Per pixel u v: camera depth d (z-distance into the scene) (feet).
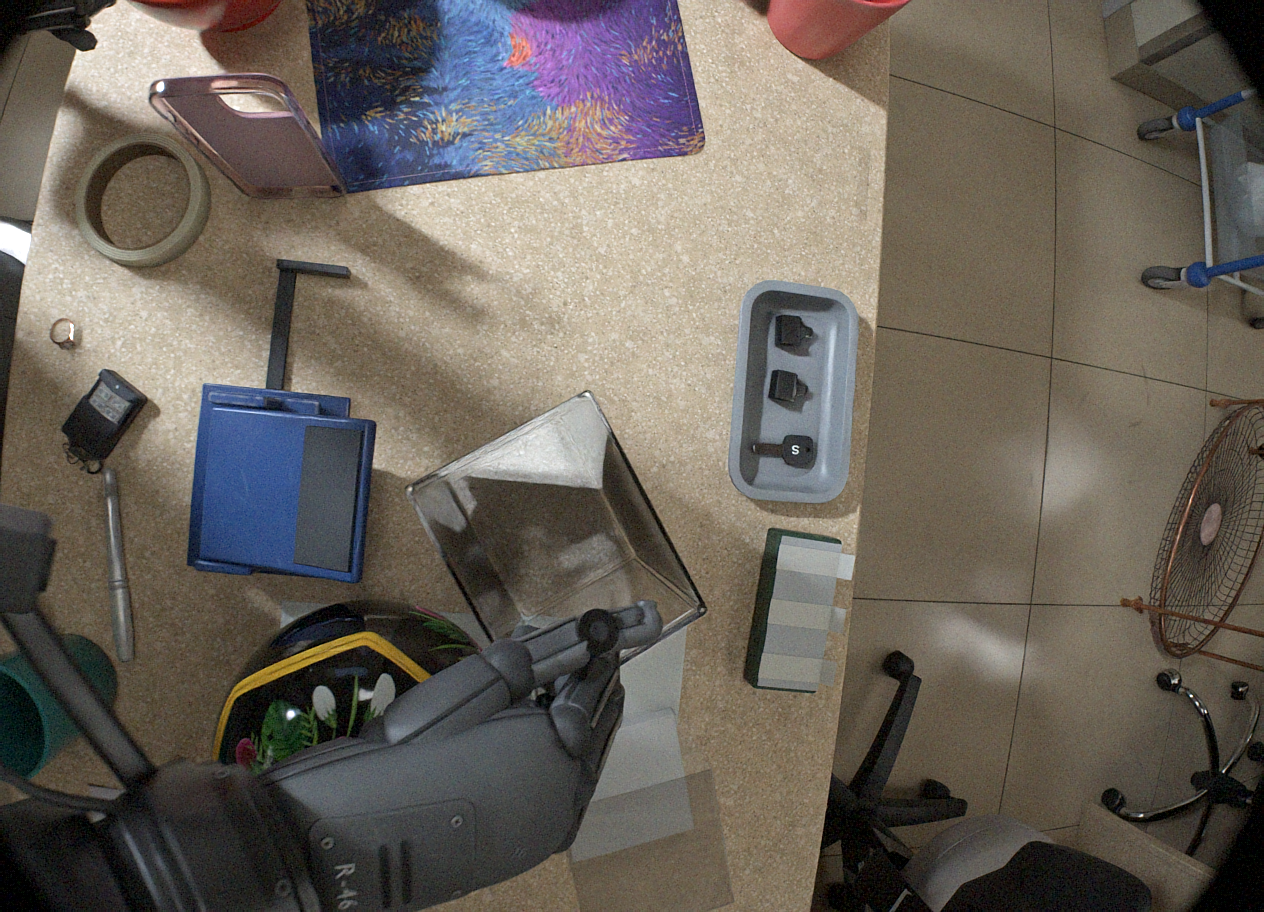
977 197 4.690
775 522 1.665
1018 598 4.766
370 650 1.088
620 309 1.589
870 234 1.713
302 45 1.444
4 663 1.078
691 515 1.624
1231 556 5.252
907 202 4.575
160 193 1.389
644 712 1.596
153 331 1.390
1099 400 4.912
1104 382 4.922
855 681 4.509
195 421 1.410
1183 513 4.688
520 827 0.525
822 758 1.694
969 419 4.671
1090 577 4.903
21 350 1.330
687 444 1.621
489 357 1.531
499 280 1.535
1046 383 4.807
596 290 1.578
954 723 4.669
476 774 0.507
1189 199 5.150
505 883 1.541
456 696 0.541
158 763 1.390
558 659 0.606
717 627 1.638
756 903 1.664
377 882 0.465
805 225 1.678
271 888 0.384
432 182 1.505
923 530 4.602
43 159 3.508
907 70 4.584
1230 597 5.259
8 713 1.208
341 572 1.211
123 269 1.375
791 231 1.671
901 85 4.573
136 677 1.383
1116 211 4.962
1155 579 4.838
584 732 0.569
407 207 1.495
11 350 1.840
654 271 1.604
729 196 1.640
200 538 1.395
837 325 1.669
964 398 4.663
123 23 1.358
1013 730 4.780
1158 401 5.043
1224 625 4.035
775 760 1.669
